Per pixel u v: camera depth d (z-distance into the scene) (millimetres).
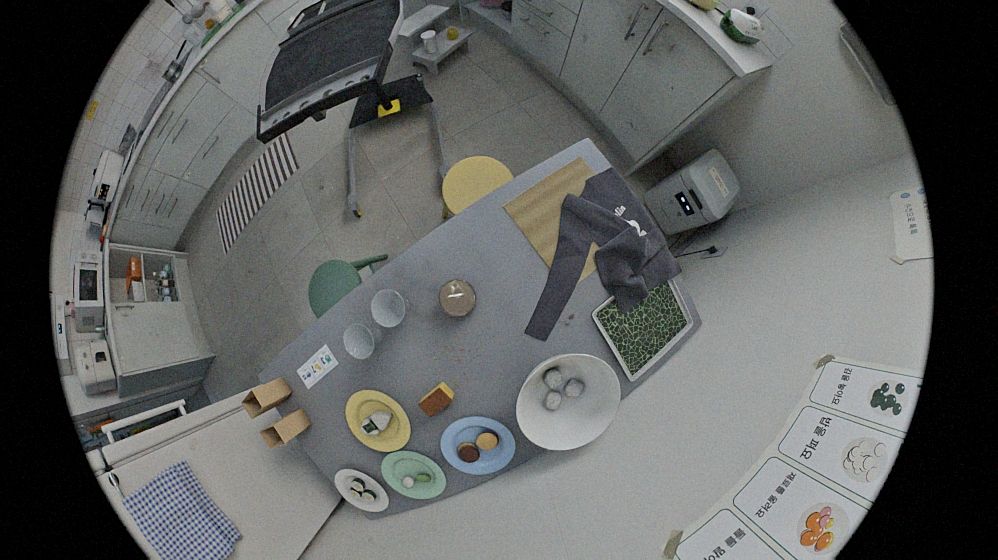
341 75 425
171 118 430
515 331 514
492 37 1199
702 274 733
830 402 104
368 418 484
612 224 504
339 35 442
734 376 314
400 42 989
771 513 80
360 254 1145
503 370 511
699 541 124
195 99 497
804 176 441
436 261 520
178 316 898
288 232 1152
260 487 402
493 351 513
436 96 1178
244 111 847
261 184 1159
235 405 517
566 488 366
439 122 1103
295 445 655
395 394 509
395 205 1154
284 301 1138
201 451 294
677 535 153
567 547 235
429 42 946
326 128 1177
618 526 226
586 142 530
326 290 782
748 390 264
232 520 231
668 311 508
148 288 797
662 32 425
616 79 748
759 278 447
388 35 438
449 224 523
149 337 589
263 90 427
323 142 1173
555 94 1177
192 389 1020
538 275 518
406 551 340
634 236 469
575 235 513
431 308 516
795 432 132
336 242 1148
